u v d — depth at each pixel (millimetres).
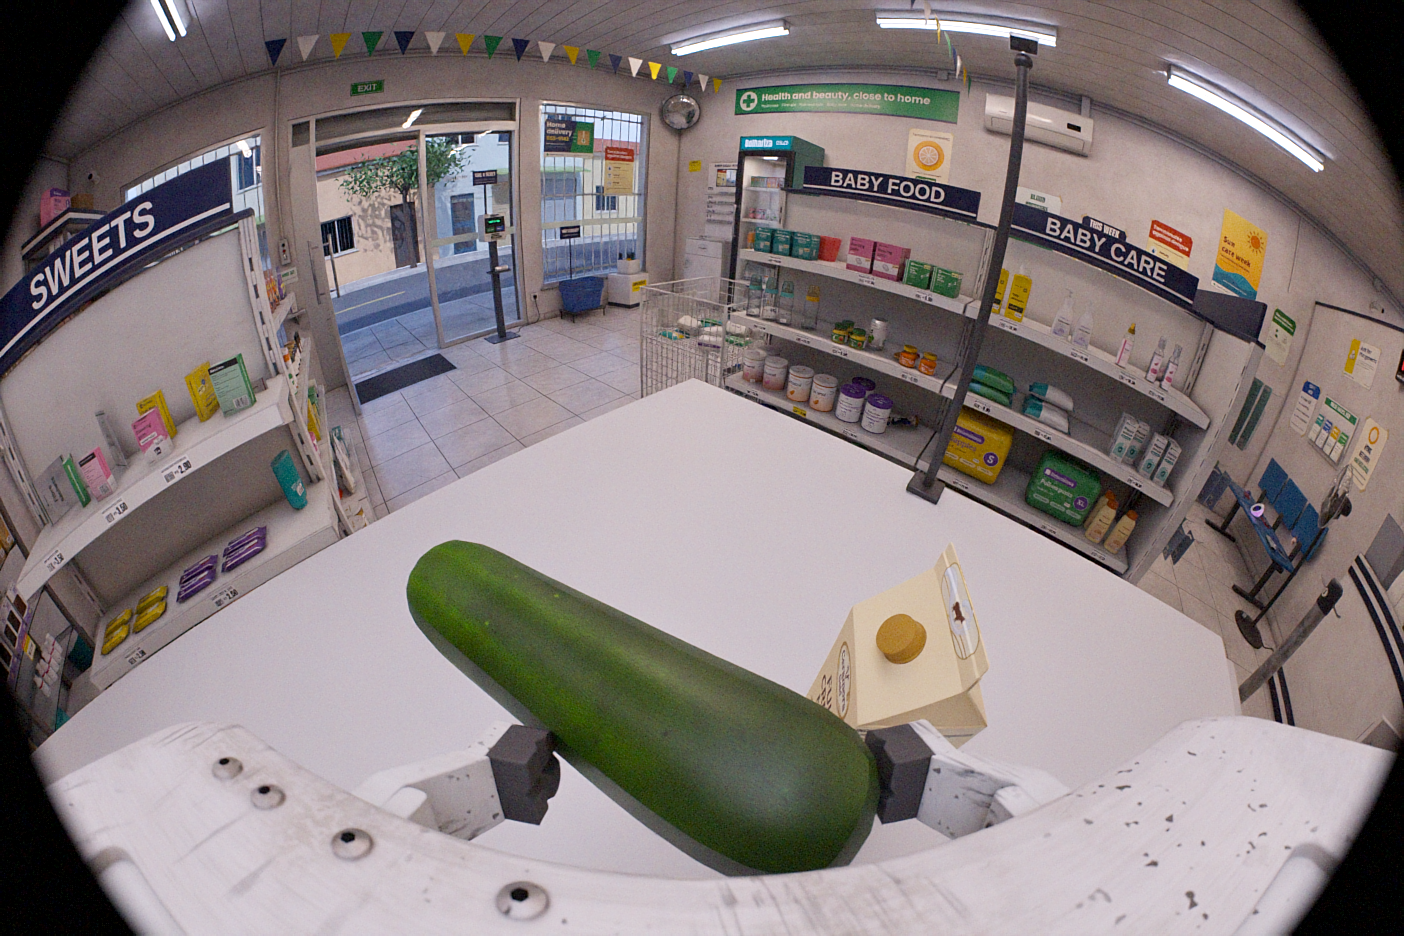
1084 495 1025
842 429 1555
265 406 386
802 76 3076
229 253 324
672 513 588
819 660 405
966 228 1179
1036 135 2008
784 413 2086
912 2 1089
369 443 2057
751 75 3375
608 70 3170
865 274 1284
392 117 2117
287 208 1720
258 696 239
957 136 2535
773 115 3497
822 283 1663
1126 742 261
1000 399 1139
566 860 222
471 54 2142
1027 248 1062
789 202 1585
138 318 199
